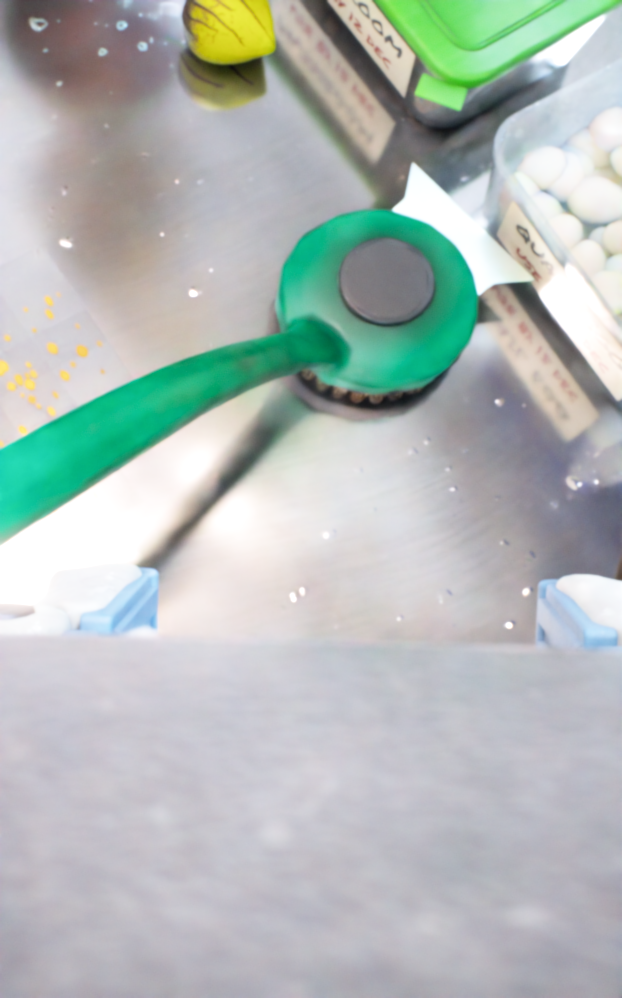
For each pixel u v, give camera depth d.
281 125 0.687
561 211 0.649
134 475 0.633
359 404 0.654
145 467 0.635
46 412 0.636
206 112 0.684
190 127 0.681
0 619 0.141
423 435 0.654
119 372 0.645
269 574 0.628
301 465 0.643
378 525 0.640
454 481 0.649
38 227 0.659
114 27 0.690
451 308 0.631
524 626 0.635
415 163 0.690
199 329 0.655
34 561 0.618
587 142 0.658
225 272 0.664
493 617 0.635
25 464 0.440
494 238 0.684
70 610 0.149
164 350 0.650
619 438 0.664
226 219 0.671
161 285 0.658
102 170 0.670
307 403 0.651
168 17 0.695
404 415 0.655
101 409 0.467
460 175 0.691
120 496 0.630
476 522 0.645
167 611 0.619
